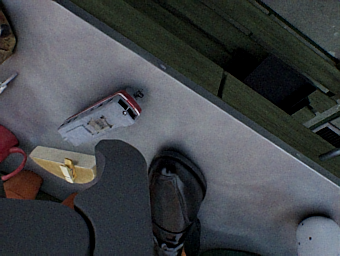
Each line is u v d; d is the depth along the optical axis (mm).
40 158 419
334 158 393
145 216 66
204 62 365
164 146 336
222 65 918
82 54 262
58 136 400
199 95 256
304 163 283
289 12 895
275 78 836
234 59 884
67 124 296
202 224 480
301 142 368
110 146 125
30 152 475
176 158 315
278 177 312
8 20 259
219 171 340
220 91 348
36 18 246
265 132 279
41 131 405
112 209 69
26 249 54
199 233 463
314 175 291
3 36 255
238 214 410
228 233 475
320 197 316
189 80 263
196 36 867
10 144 436
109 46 245
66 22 239
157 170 313
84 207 69
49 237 58
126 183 82
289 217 371
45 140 423
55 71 293
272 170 306
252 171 319
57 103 337
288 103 867
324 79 841
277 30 774
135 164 97
